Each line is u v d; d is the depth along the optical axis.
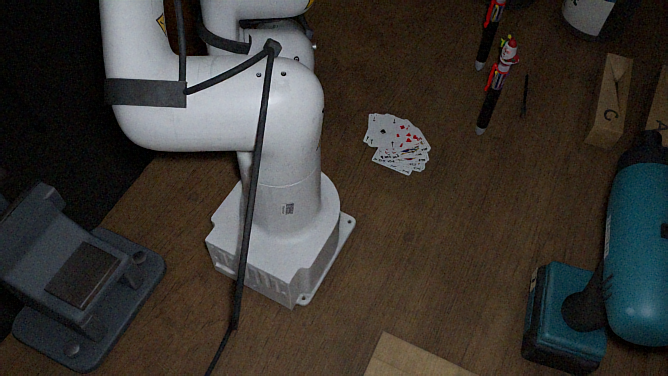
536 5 0.933
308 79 0.450
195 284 0.645
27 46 2.105
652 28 0.909
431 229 0.694
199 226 0.687
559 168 0.750
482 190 0.728
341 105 0.800
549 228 0.699
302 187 0.528
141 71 0.431
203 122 0.439
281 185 0.512
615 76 0.794
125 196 0.707
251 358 0.601
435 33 0.888
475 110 0.802
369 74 0.835
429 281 0.656
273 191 0.520
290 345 0.610
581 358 0.568
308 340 0.613
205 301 0.634
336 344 0.612
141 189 0.714
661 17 0.925
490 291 0.651
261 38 0.631
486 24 0.767
